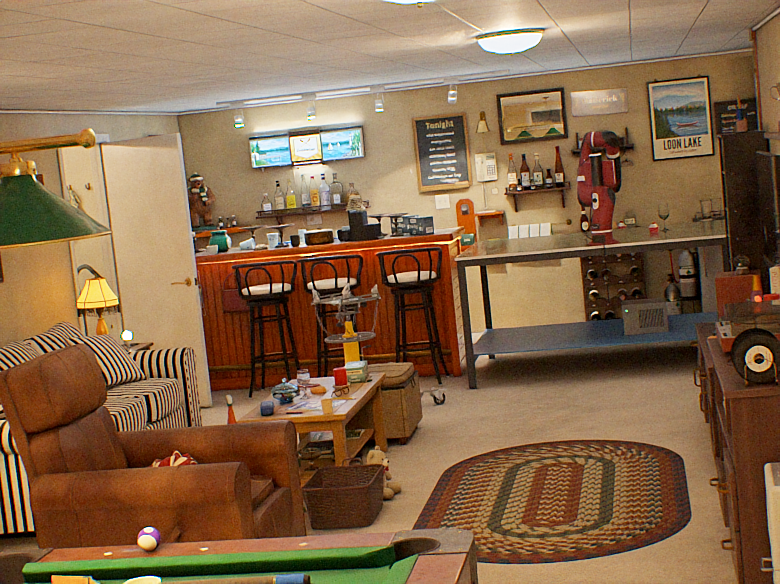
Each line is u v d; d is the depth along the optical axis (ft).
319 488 20.686
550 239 33.213
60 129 30.763
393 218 33.497
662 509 19.965
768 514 14.702
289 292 32.692
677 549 18.088
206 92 29.754
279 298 32.900
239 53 19.944
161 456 18.808
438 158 37.522
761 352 15.435
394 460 24.888
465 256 30.934
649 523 19.334
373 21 17.094
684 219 36.580
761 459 15.397
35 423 17.249
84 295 29.310
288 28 16.817
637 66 36.314
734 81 35.921
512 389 30.584
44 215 8.438
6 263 27.625
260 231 38.702
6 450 21.364
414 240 32.566
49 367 17.320
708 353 22.000
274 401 23.895
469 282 37.818
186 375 27.839
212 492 16.216
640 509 20.098
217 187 38.769
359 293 33.623
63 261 30.336
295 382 25.665
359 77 30.100
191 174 38.858
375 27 17.986
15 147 8.641
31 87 22.491
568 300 37.393
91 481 16.604
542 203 37.198
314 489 20.695
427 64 27.785
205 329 34.443
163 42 16.952
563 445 24.632
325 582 10.161
